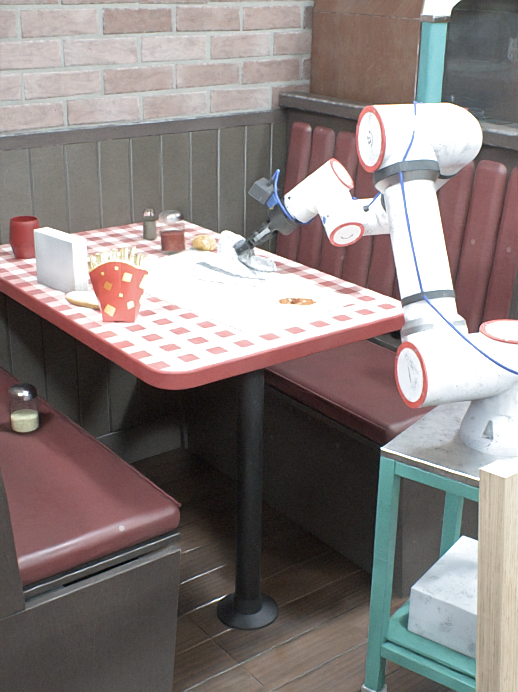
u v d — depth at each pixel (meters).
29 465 2.016
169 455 3.054
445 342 1.651
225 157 2.871
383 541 1.817
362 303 2.130
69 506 1.868
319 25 2.873
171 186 2.788
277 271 2.341
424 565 2.398
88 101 2.553
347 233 2.102
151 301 2.120
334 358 2.589
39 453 2.066
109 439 2.924
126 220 2.731
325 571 2.483
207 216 2.897
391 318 2.053
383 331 2.049
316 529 2.624
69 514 1.841
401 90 2.667
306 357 2.592
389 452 1.749
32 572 1.712
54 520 1.820
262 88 2.881
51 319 2.078
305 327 1.984
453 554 1.989
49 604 1.726
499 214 2.372
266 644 2.214
